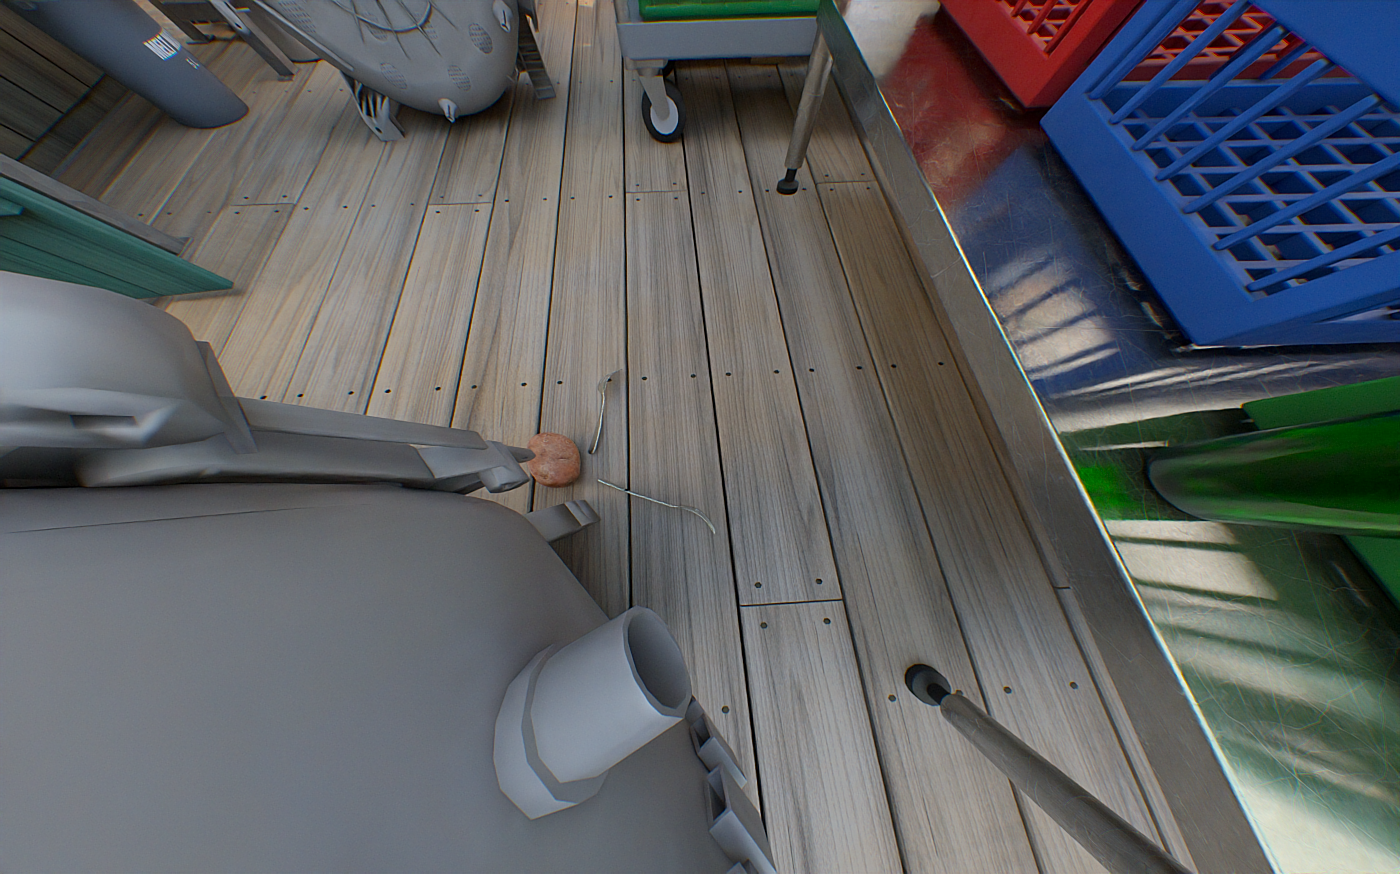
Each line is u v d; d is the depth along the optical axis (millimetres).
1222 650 136
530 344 471
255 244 543
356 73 536
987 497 393
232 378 452
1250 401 164
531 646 117
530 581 148
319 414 111
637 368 457
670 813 108
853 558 368
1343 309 143
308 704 65
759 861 114
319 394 442
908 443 417
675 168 611
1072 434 170
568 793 81
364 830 59
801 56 754
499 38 526
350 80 565
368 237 548
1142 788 300
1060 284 206
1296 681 132
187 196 584
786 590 357
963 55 305
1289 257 200
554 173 606
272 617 71
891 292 505
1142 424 172
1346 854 114
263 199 582
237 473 95
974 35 293
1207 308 174
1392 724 127
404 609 93
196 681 58
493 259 530
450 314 491
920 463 408
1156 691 140
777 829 289
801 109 461
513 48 550
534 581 151
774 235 549
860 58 306
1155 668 139
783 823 290
